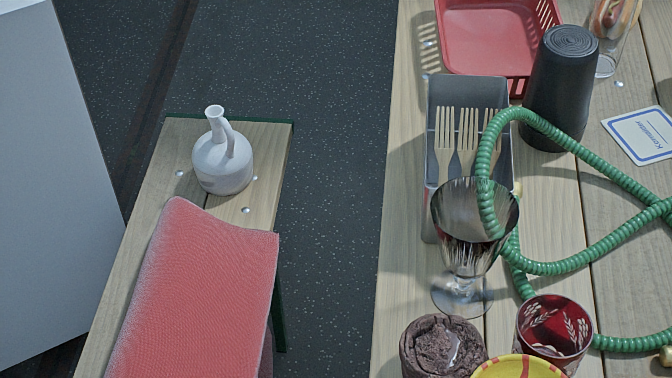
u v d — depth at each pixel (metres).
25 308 1.597
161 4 2.683
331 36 2.545
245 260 1.324
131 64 2.482
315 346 1.811
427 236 1.000
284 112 2.320
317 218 2.056
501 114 0.969
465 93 1.090
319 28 2.574
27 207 1.440
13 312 1.588
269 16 2.623
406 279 0.977
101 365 1.255
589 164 1.068
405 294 0.963
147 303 1.216
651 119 1.144
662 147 1.108
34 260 1.528
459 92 1.090
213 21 2.614
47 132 1.360
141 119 2.318
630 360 0.897
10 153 1.350
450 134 1.004
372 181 2.135
